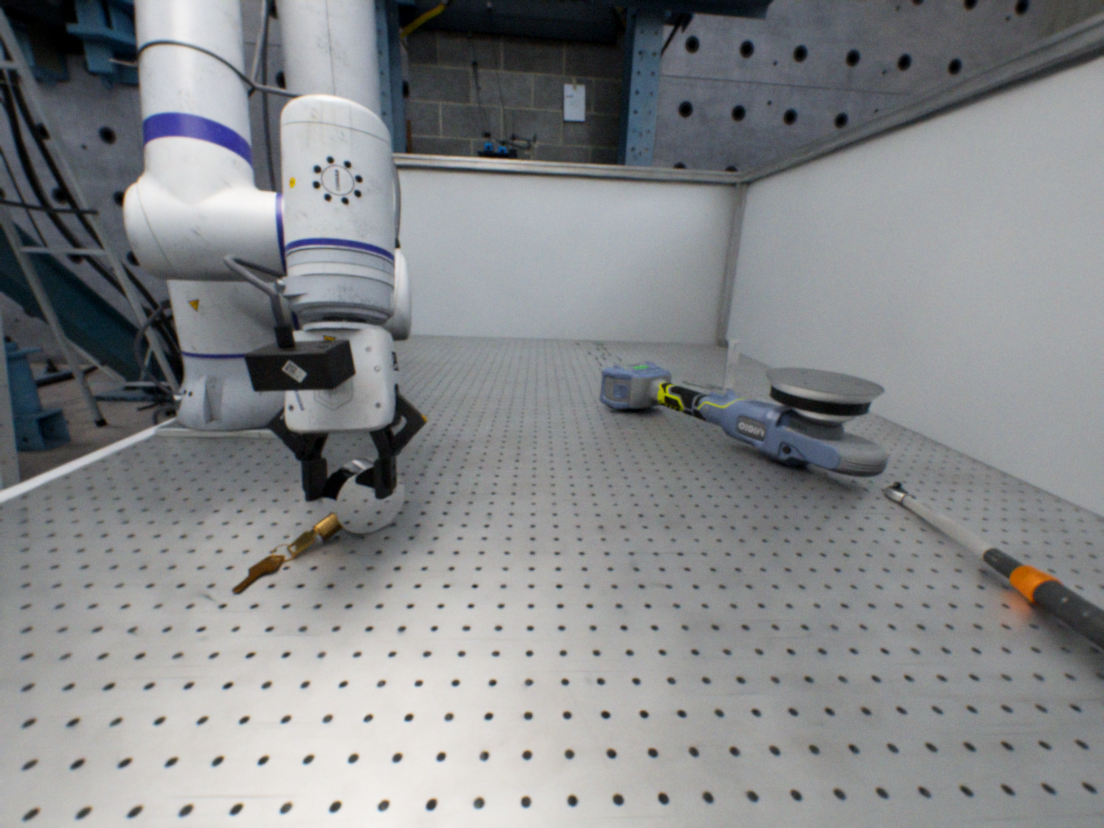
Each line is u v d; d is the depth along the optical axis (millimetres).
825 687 333
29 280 2525
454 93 3074
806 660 355
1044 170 671
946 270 829
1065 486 635
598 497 590
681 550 487
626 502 580
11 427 1927
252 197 514
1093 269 609
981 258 764
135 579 411
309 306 434
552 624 380
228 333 696
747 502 593
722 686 330
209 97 506
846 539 520
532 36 2992
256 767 266
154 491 559
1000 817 256
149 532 479
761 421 713
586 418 890
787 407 719
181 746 275
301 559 447
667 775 271
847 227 1098
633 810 252
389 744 281
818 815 254
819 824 250
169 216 478
